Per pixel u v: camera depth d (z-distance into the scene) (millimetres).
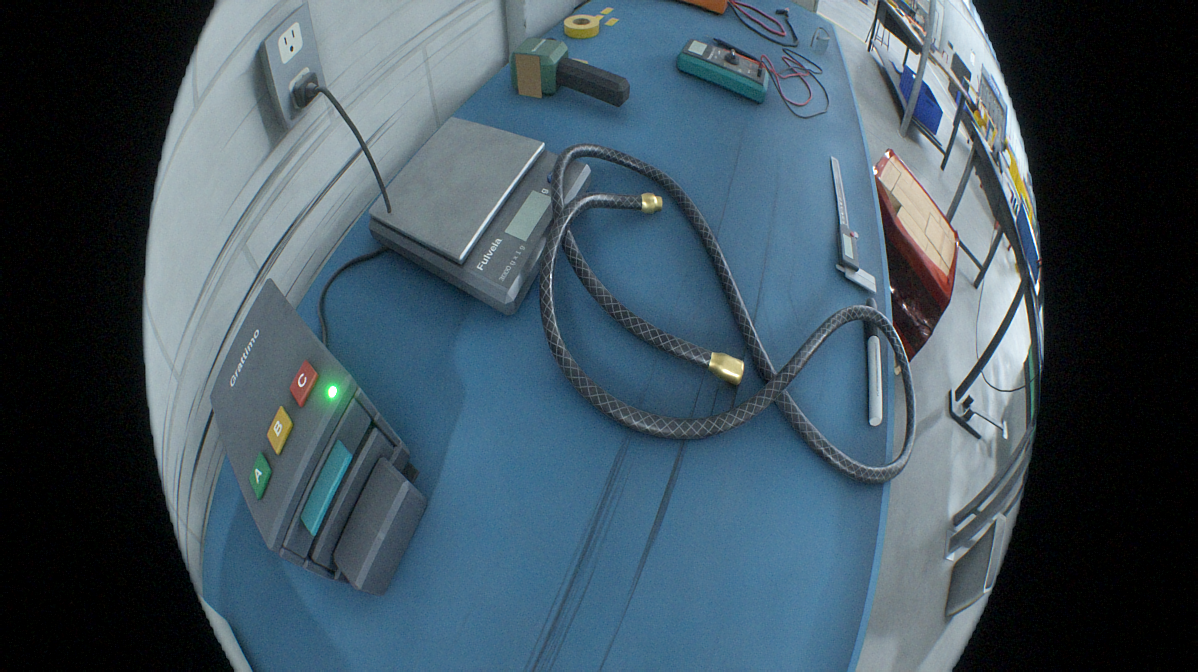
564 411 346
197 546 203
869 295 415
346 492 235
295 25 262
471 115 583
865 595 245
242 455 180
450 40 586
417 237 388
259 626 194
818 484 306
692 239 448
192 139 171
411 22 486
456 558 279
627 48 709
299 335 233
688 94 620
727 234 454
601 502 307
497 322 390
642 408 347
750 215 473
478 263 382
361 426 241
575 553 286
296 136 367
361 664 218
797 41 832
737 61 617
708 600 265
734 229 459
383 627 241
